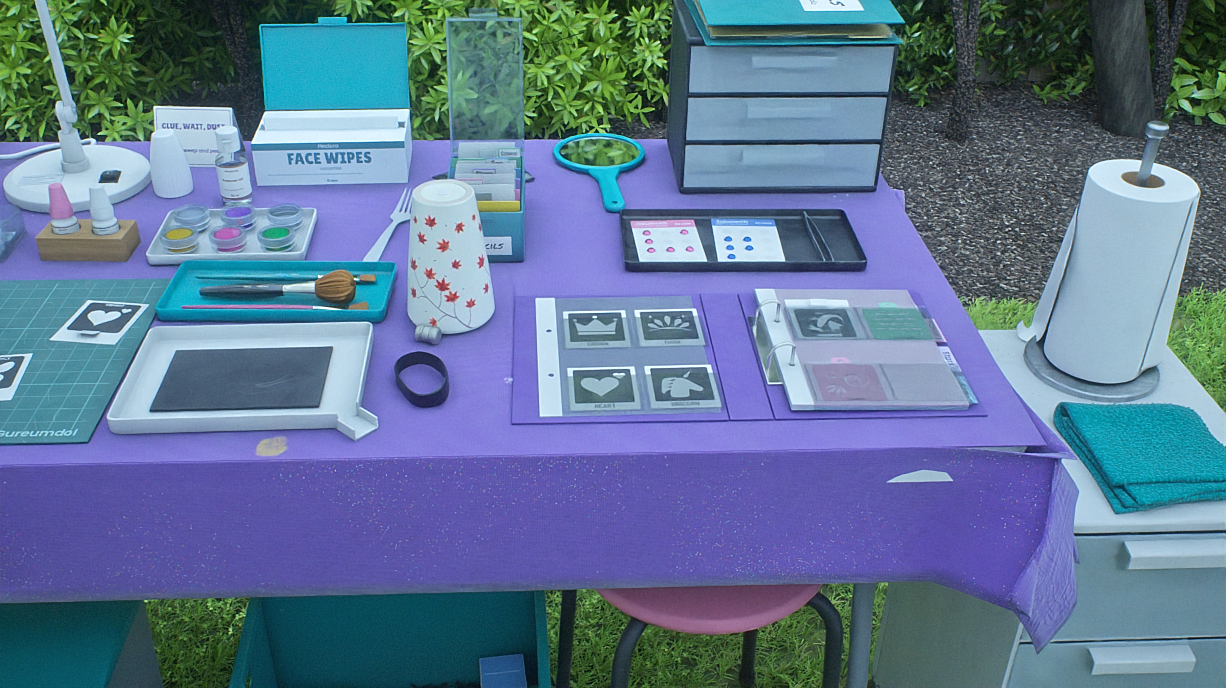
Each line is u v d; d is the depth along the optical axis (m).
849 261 1.287
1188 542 1.142
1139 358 1.305
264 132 1.462
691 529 1.062
